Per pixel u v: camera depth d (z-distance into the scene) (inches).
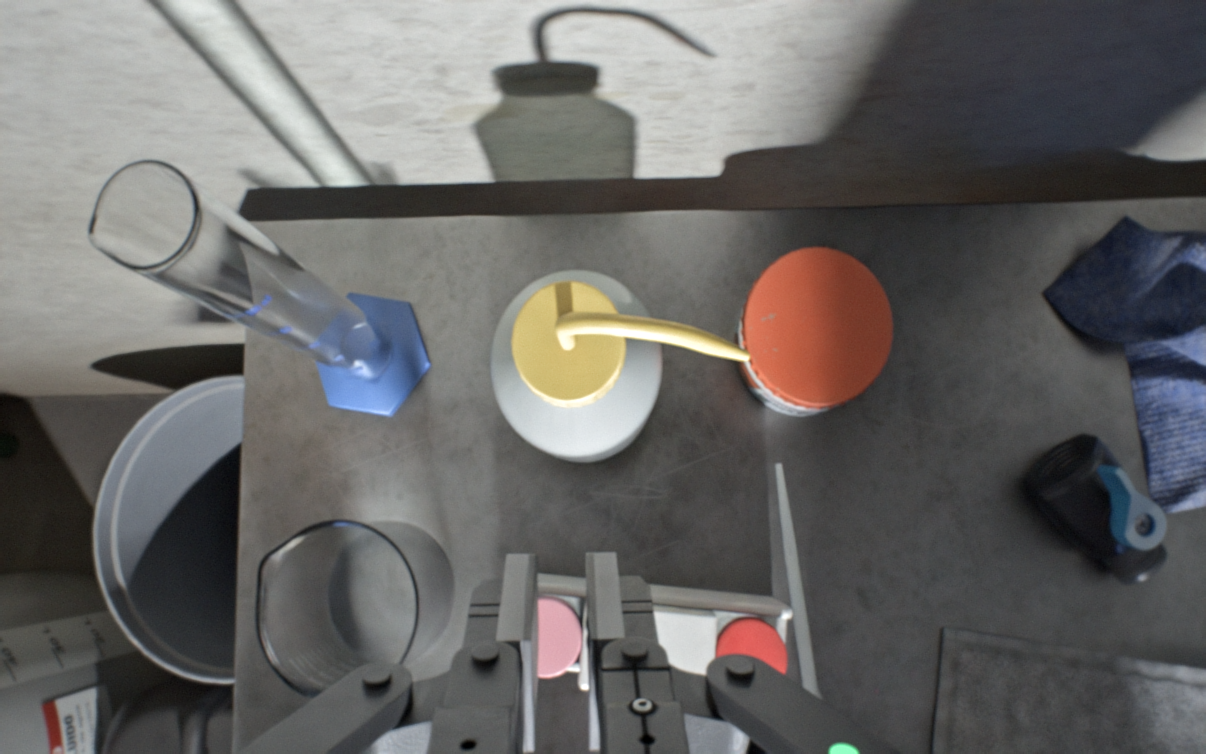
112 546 39.63
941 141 19.71
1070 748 19.32
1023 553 19.99
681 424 20.48
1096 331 20.16
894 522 20.13
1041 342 20.51
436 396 20.68
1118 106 18.14
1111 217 20.81
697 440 20.43
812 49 15.67
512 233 21.08
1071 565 19.94
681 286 20.84
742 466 20.34
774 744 6.16
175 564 43.90
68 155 19.59
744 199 23.14
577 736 19.75
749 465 20.34
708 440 20.43
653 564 20.14
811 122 18.62
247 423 20.70
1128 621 19.78
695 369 20.62
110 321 35.76
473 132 18.80
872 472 20.27
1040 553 19.98
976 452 20.27
